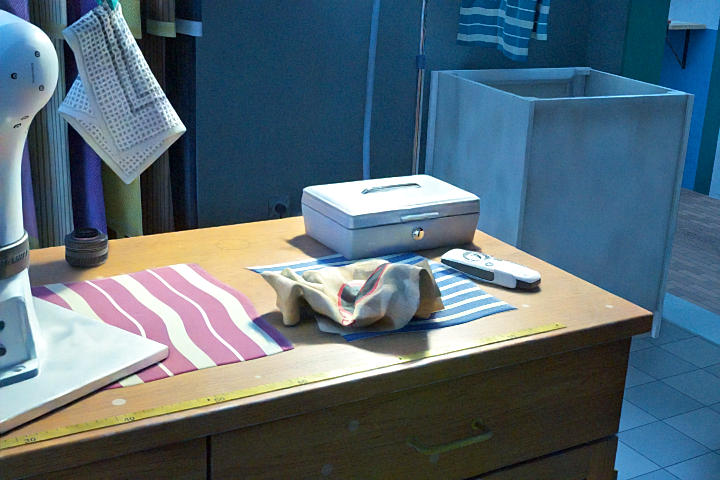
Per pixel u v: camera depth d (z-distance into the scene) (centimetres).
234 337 120.9
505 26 314.3
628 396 303.6
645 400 301.5
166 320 125.1
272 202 335.1
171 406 103.1
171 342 118.8
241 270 144.0
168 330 122.1
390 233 151.0
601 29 377.2
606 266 329.3
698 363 329.0
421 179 166.2
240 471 109.7
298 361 115.3
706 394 307.0
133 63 138.4
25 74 91.9
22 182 243.3
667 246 336.8
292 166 334.8
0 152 98.3
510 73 358.3
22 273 106.4
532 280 140.0
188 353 116.0
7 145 98.3
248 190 329.0
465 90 329.9
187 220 270.0
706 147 538.1
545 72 364.3
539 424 132.6
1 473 93.1
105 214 265.3
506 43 315.3
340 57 331.6
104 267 142.8
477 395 125.0
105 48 136.3
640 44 370.0
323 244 157.0
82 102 137.9
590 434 138.6
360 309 122.4
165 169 259.4
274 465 111.9
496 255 155.2
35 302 124.9
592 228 321.7
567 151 307.9
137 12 237.1
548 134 302.9
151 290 134.8
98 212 252.4
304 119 331.7
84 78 135.9
